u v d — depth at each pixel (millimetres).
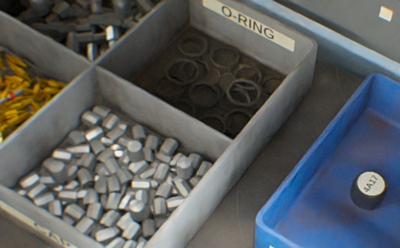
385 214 466
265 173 479
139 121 483
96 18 519
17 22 474
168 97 496
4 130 465
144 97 453
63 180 432
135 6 538
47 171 442
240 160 452
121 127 472
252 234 450
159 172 447
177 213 396
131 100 466
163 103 448
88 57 496
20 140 426
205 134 446
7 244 427
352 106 472
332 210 463
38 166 449
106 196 439
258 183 473
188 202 402
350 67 558
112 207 428
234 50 530
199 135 451
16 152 428
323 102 523
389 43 545
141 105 464
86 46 507
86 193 432
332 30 569
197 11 534
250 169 479
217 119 493
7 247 426
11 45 502
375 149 497
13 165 432
